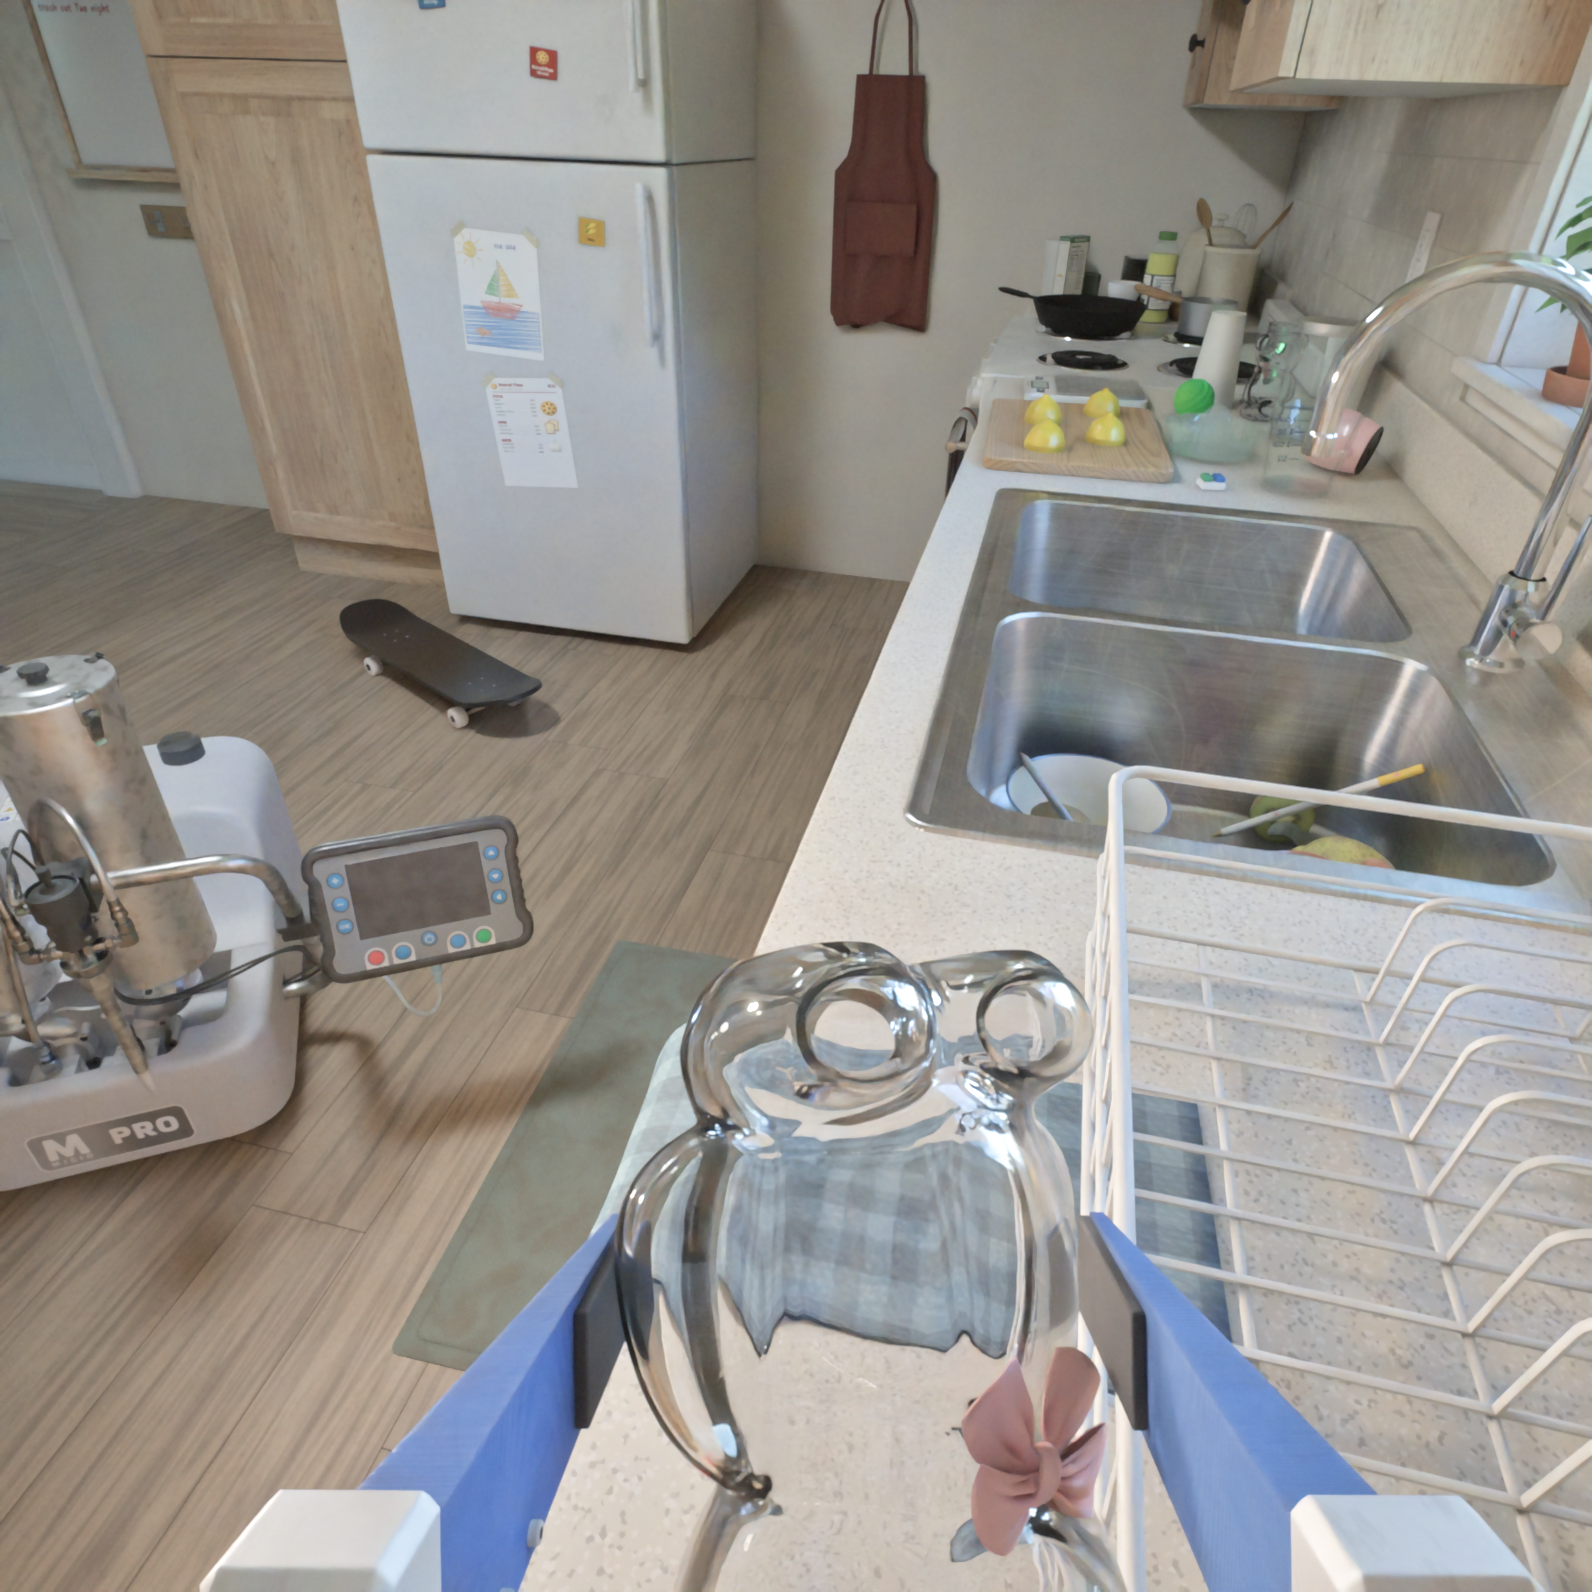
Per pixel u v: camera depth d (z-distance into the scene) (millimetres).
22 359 3814
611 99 2225
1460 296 1352
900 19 2660
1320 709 979
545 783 2377
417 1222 1431
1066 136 2715
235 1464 1171
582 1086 1630
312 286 2811
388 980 1537
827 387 3206
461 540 2911
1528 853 706
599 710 2676
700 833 2229
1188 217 2750
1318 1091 508
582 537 2819
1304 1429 104
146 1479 1155
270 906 1661
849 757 762
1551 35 1117
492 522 2857
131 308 3601
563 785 2372
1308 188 2408
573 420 2641
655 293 2424
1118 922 419
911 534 3402
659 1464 359
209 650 2900
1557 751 796
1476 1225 391
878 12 2631
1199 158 2675
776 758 2501
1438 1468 365
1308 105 2218
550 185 2348
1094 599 1349
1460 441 1245
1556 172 1111
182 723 2556
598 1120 1576
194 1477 1158
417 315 2585
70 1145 1420
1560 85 1141
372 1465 1174
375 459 3056
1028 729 1056
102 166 3328
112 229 3458
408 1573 84
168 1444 1186
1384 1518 85
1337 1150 479
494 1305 1327
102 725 1221
